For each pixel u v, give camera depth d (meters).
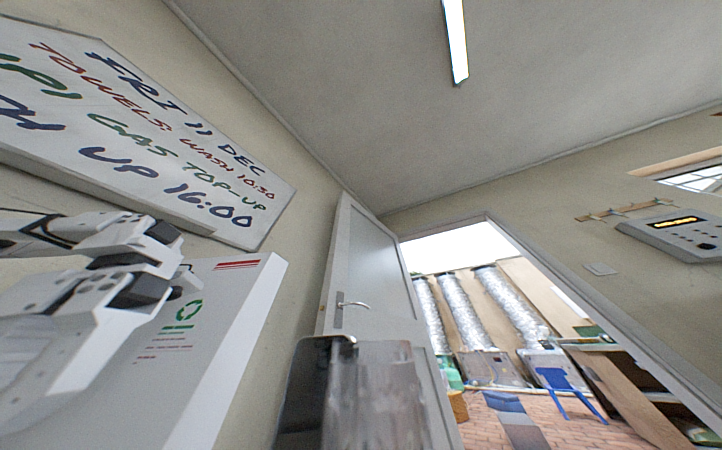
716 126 1.148
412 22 0.906
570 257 1.007
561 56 1.031
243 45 0.959
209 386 0.140
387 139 1.423
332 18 0.888
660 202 0.970
